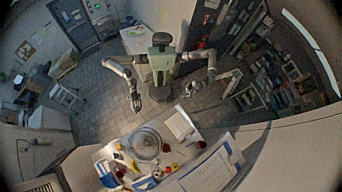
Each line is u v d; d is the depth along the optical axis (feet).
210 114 6.345
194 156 2.571
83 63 6.372
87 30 5.638
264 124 1.490
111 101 5.562
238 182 0.830
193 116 6.094
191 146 2.693
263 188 0.448
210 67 1.937
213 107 6.609
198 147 2.706
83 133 4.267
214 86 7.429
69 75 5.584
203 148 2.483
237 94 6.245
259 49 7.609
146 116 5.613
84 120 4.619
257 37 6.928
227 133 1.238
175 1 2.362
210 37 3.959
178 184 0.868
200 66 7.610
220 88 7.472
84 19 4.408
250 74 9.671
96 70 6.296
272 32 4.855
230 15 2.618
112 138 4.673
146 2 3.697
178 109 3.120
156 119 2.875
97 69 6.350
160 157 2.428
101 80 6.021
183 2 2.169
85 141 4.105
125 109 5.544
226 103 6.967
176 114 3.024
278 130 0.974
